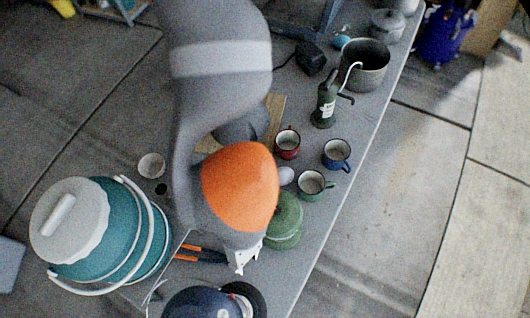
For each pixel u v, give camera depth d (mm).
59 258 454
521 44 1953
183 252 863
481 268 1337
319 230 837
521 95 1746
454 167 1600
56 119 2231
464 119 1728
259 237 456
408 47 1108
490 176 1541
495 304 1245
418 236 1464
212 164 374
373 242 1487
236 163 355
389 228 1506
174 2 284
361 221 1545
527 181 1487
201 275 826
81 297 1557
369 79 959
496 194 1490
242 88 315
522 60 1873
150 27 2598
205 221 375
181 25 293
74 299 1556
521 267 1292
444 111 1774
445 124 1731
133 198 575
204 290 449
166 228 692
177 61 316
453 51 1776
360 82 980
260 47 316
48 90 2420
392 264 1424
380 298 1361
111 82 2319
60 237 466
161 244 661
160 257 662
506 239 1374
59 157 2043
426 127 1741
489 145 1625
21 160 2095
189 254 858
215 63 299
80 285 1590
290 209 636
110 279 561
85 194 498
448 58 1837
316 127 994
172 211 767
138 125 2063
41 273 1652
